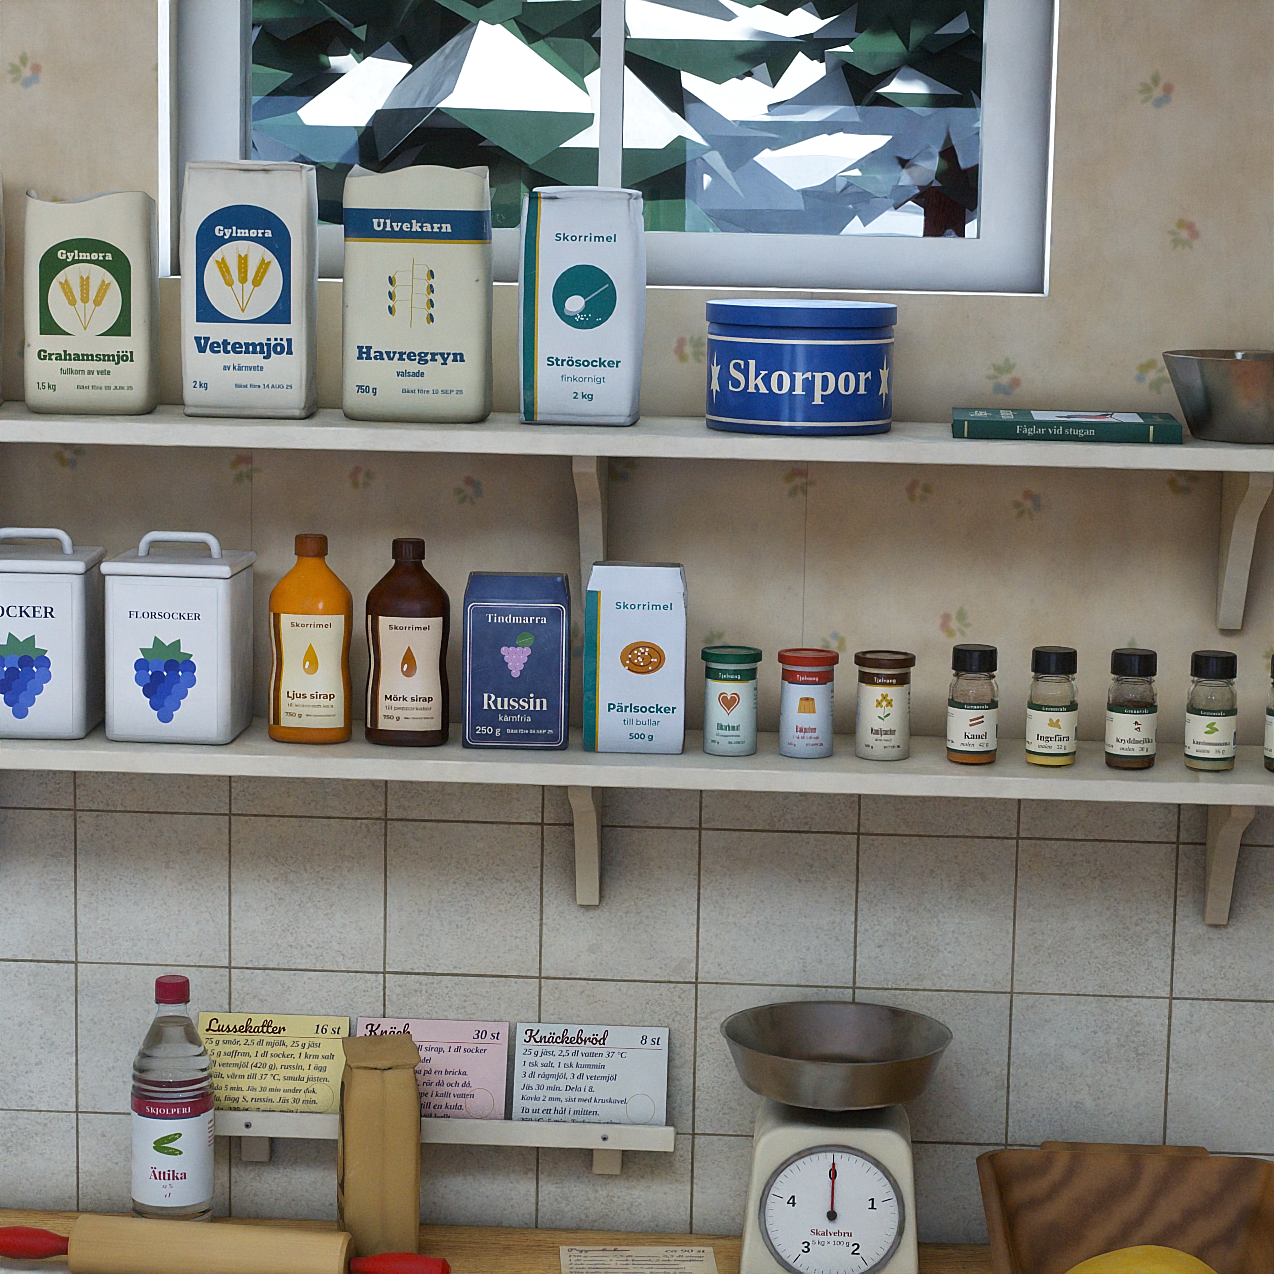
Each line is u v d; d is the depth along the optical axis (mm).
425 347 2852
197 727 2905
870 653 2919
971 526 3001
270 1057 3088
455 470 3021
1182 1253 2822
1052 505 2994
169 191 3050
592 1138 3045
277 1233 2907
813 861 3048
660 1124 3054
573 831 3057
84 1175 3136
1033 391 2980
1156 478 2985
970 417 2832
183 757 2870
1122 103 2937
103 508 3046
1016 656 3017
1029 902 3042
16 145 3000
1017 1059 3065
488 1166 3111
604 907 3066
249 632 2982
